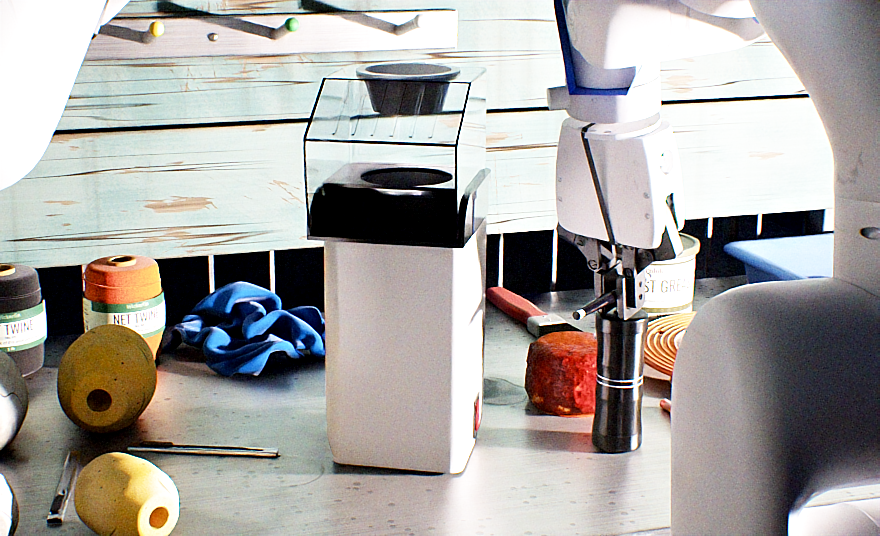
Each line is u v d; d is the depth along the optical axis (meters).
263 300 1.518
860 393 0.574
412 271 1.113
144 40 1.465
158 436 1.242
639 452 1.207
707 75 1.689
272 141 1.552
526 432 1.251
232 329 1.476
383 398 1.147
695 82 1.687
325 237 1.086
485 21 1.590
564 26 1.066
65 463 1.174
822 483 0.588
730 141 1.720
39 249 1.507
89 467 1.038
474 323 1.147
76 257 1.521
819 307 0.589
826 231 1.815
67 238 1.513
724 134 1.715
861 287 0.610
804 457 0.573
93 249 1.524
